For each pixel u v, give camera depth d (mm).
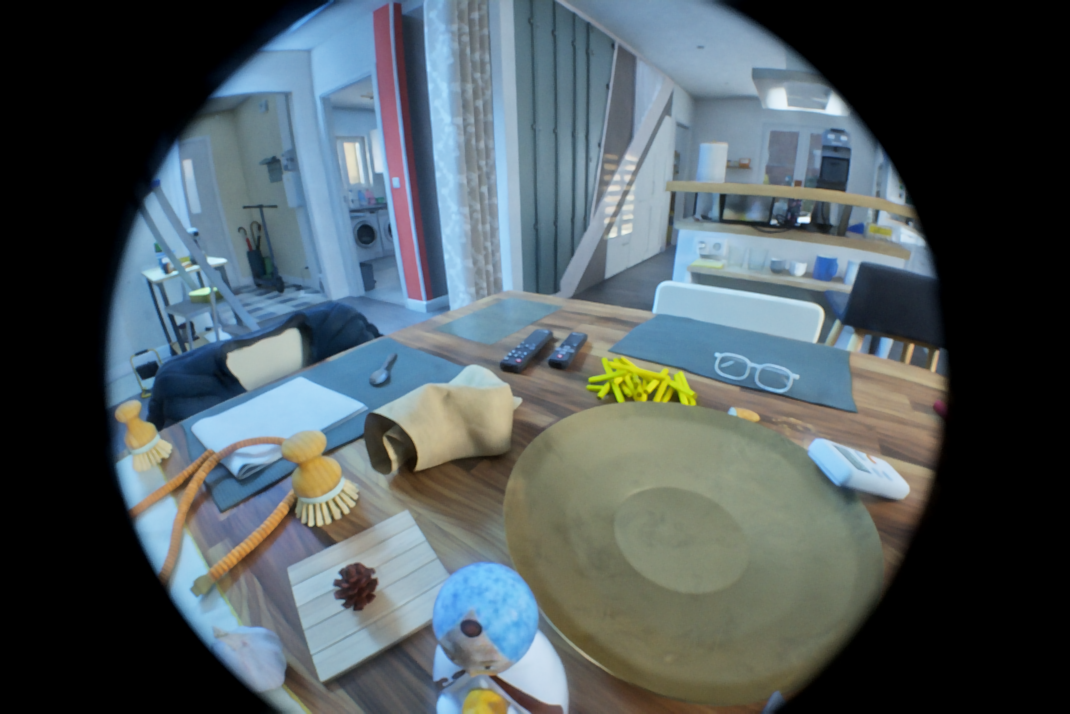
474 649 131
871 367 627
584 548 318
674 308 1031
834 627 212
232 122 4333
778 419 498
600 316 909
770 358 666
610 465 410
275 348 754
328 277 3876
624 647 226
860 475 299
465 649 132
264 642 218
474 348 754
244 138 4330
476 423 433
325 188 3586
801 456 363
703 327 818
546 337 752
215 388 633
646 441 434
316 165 3439
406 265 3346
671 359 674
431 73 1899
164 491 379
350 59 2721
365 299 3953
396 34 2416
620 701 219
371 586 275
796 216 1632
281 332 740
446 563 322
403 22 2419
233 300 1642
